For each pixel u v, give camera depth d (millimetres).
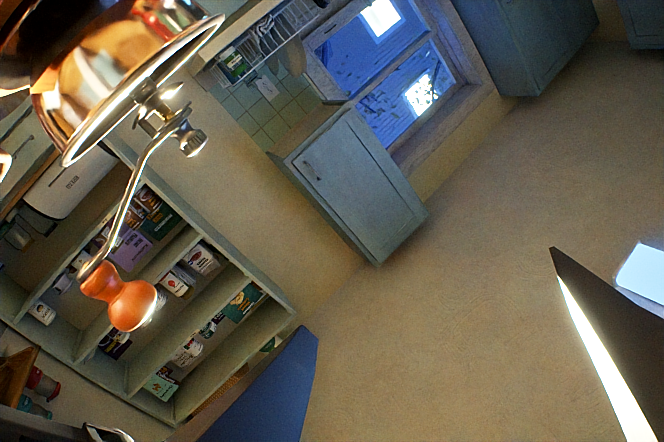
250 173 1837
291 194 1947
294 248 2037
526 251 1558
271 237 1970
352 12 1896
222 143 1747
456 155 2280
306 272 2105
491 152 2189
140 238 1608
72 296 1634
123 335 1556
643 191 1332
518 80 2050
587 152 1684
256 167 1841
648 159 1406
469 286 1635
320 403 1681
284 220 1972
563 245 1449
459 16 2023
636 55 1873
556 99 2118
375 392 1546
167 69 207
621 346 52
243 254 1938
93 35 118
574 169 1673
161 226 1624
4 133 1101
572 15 1977
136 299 190
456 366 1399
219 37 1057
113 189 1591
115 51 121
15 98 238
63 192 1257
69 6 122
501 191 1913
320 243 2088
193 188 1753
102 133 194
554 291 1341
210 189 1785
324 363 1854
